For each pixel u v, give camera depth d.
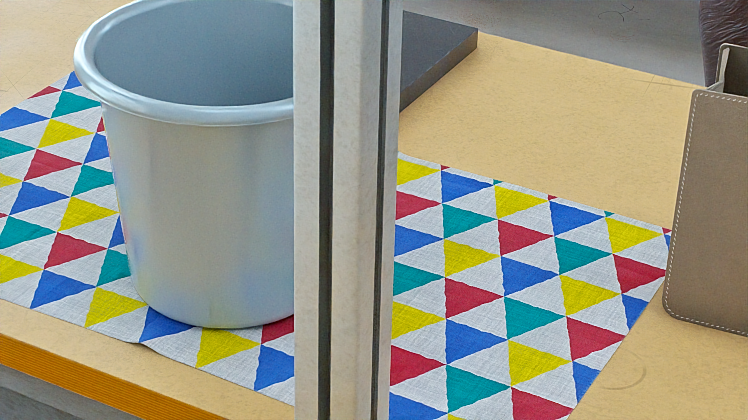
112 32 1.605
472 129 1.999
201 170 1.494
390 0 1.148
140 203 1.552
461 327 1.631
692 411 1.523
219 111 1.440
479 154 1.944
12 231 1.769
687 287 1.630
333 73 1.177
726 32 3.072
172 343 1.595
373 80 1.158
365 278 1.240
